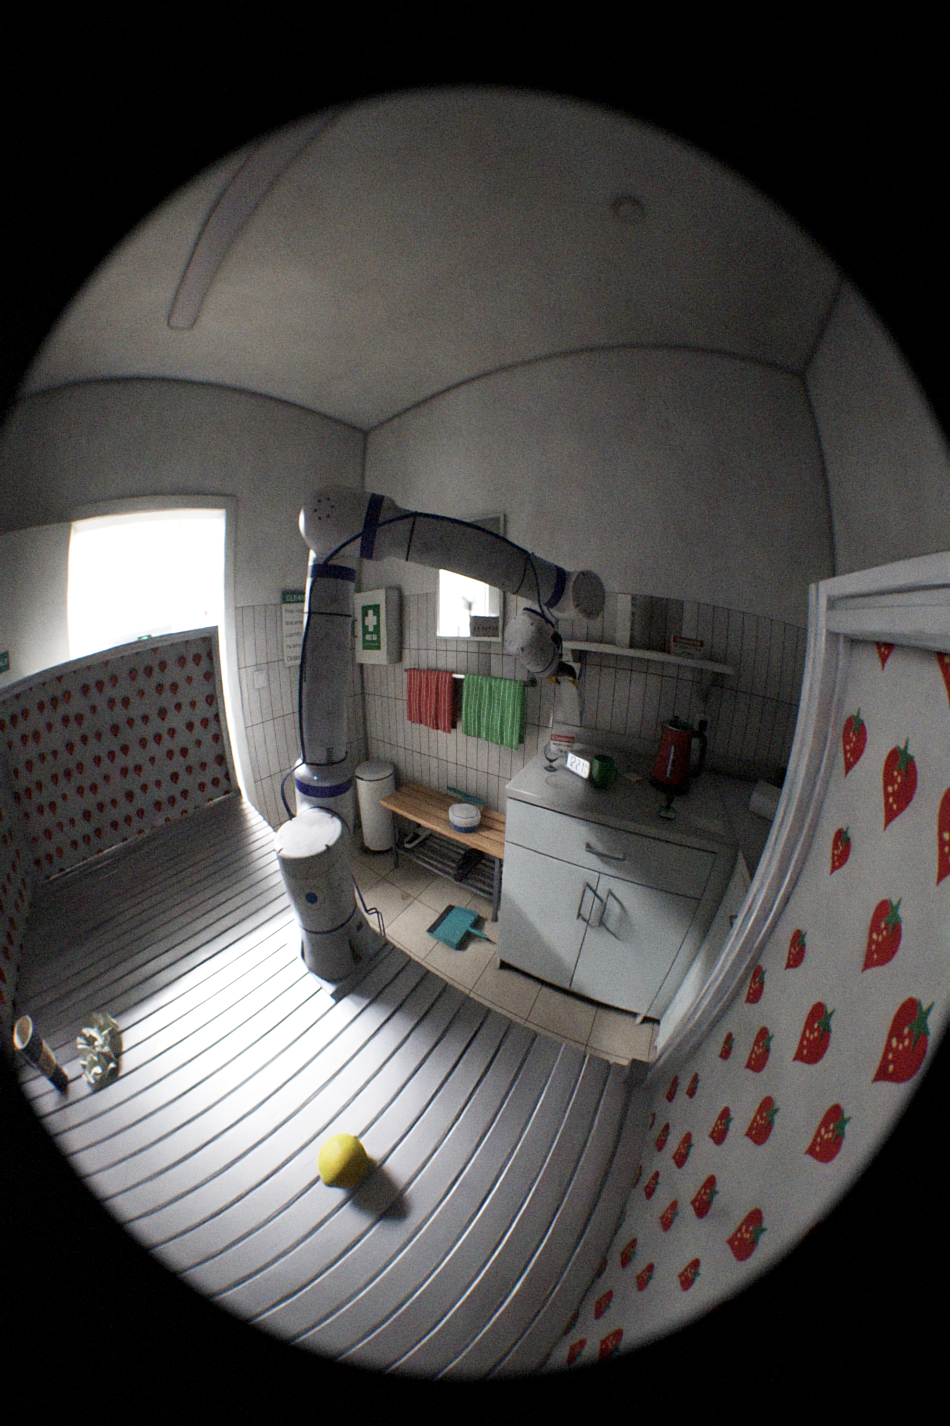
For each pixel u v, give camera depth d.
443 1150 0.286
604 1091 0.358
